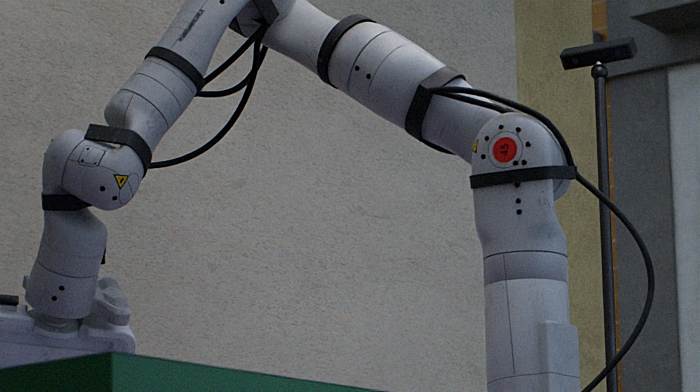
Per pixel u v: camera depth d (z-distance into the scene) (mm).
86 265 2172
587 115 3876
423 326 3339
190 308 2859
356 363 3174
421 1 3435
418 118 2171
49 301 2179
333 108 3193
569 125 3814
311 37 2252
